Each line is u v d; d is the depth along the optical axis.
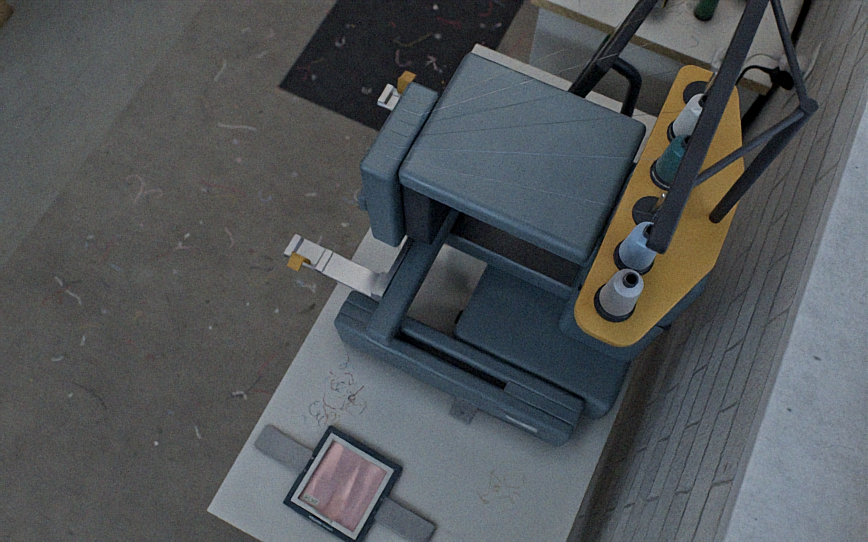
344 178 2.349
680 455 1.014
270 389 2.099
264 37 2.549
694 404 1.064
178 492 1.995
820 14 1.471
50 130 2.408
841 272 0.812
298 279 2.222
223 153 2.380
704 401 1.018
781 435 0.746
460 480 1.258
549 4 1.620
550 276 1.210
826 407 0.757
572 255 0.895
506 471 1.264
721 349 1.054
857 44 1.078
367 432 1.287
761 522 0.716
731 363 0.972
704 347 1.161
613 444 1.575
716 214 0.859
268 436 1.275
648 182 0.895
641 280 0.777
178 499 1.988
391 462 1.260
